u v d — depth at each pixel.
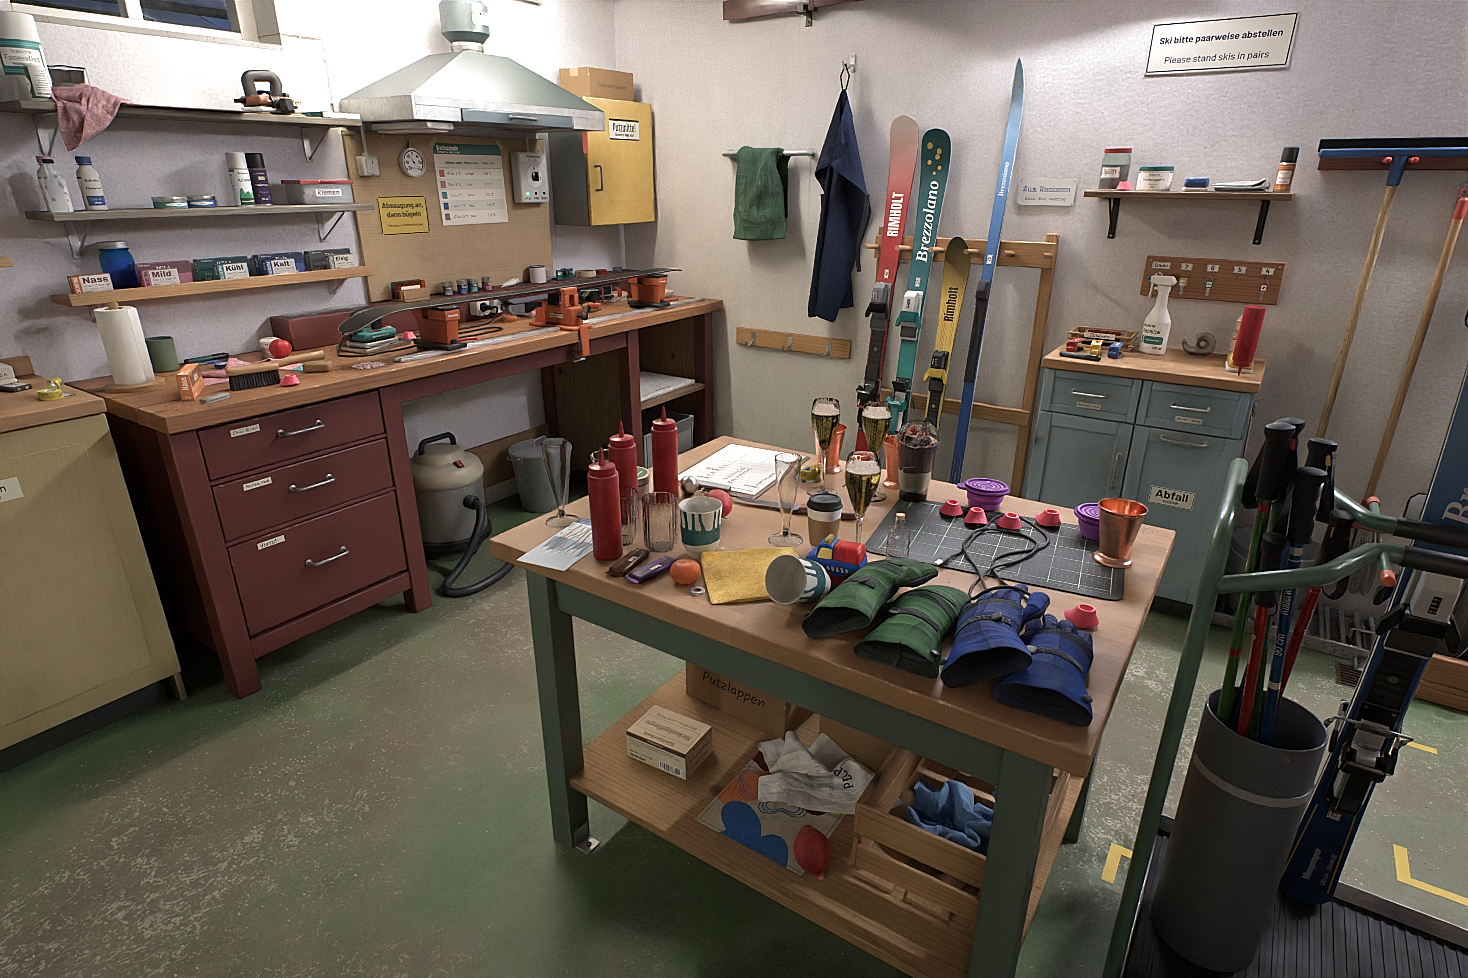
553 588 1.564
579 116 3.119
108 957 1.546
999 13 2.802
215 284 2.411
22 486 1.874
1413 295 2.414
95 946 1.568
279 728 2.184
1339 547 1.184
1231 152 2.556
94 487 1.993
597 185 3.498
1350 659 2.510
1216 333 2.730
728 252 3.722
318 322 2.713
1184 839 1.352
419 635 2.626
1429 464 2.515
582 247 3.817
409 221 3.022
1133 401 2.568
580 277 3.732
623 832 1.843
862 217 3.210
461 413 3.434
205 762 2.058
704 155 3.636
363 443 2.469
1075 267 2.913
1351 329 2.443
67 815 1.887
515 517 3.529
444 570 3.056
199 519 2.107
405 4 2.859
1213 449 2.482
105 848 1.795
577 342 3.084
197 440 2.063
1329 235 2.482
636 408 3.506
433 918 1.629
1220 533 1.068
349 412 2.399
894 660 1.155
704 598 1.327
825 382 3.643
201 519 2.112
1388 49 2.282
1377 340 2.494
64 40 2.118
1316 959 1.393
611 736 1.865
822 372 3.636
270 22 2.553
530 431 3.733
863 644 1.176
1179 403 2.502
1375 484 2.571
